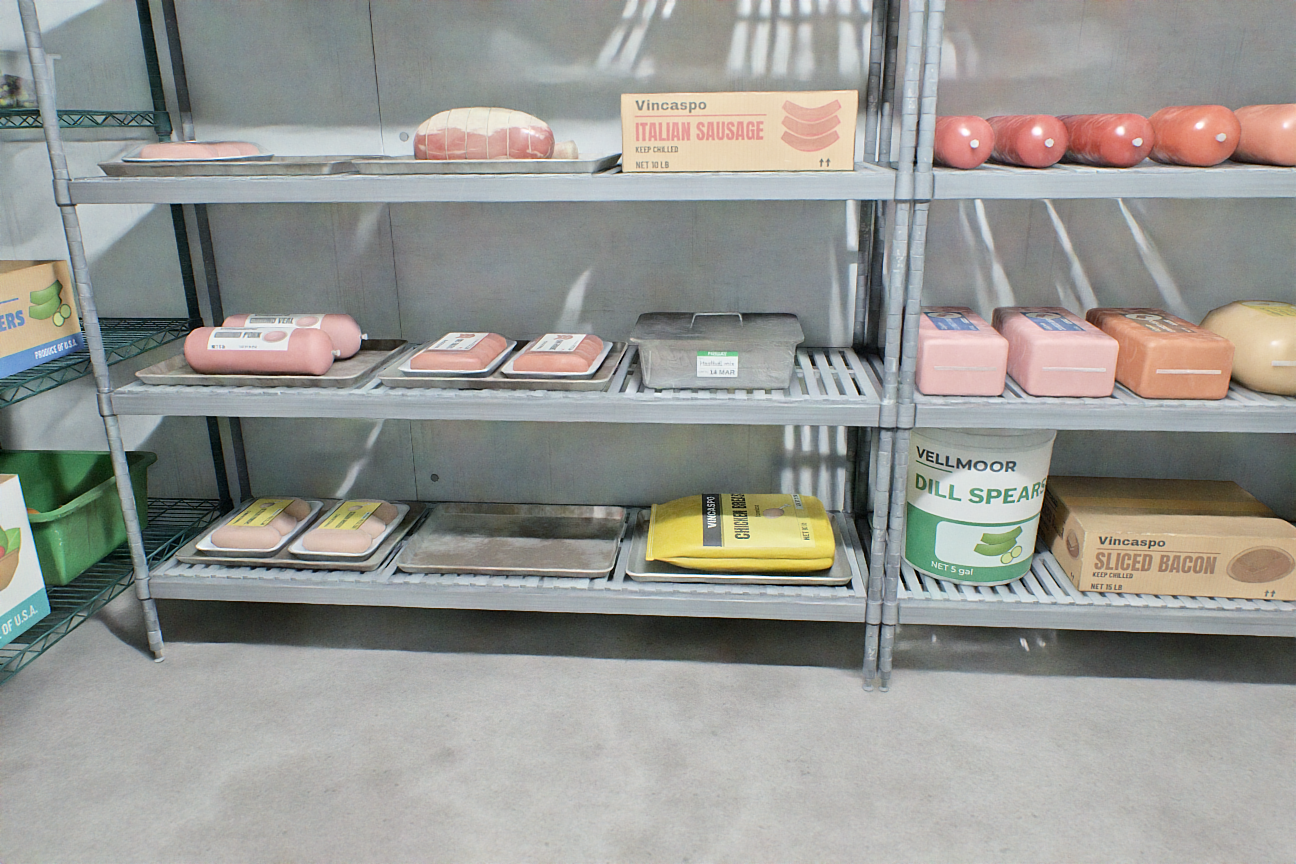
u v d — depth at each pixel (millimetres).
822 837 1475
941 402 1674
